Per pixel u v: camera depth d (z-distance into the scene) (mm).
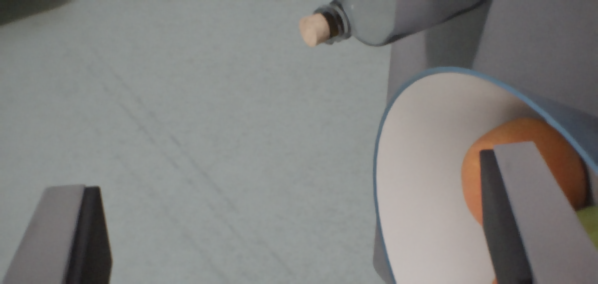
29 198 1097
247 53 1226
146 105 1175
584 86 741
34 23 1246
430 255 841
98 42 1231
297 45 1235
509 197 190
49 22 1248
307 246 1069
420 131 796
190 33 1243
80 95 1182
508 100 747
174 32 1243
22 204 1092
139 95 1184
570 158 740
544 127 746
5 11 1257
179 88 1191
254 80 1201
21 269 184
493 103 758
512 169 196
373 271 1053
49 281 181
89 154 1133
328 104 1182
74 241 192
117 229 1076
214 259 1057
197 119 1165
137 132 1152
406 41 868
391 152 810
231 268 1051
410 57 871
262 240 1072
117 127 1156
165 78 1200
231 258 1058
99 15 1257
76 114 1165
